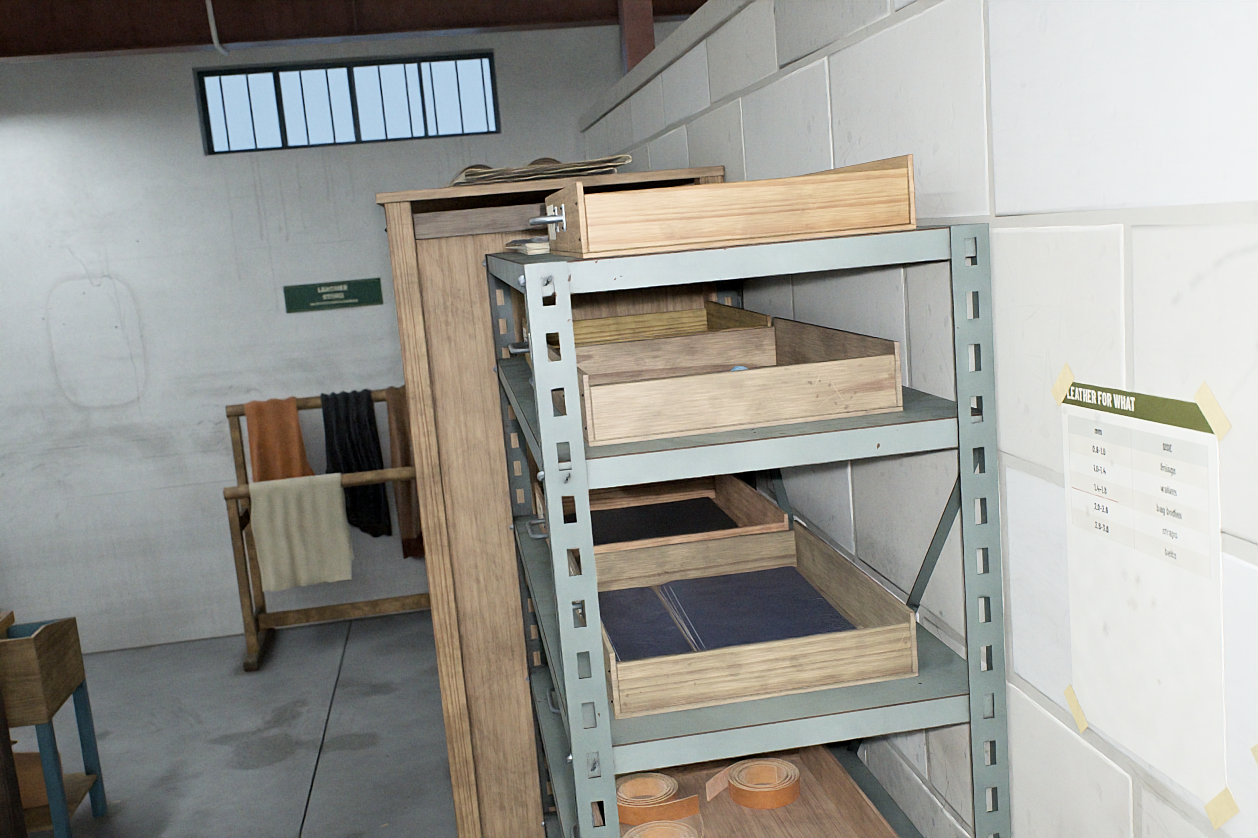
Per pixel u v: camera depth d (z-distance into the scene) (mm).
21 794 3818
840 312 1586
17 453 5657
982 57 1106
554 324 1069
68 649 3896
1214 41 781
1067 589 1056
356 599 6006
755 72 1867
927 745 1443
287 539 5390
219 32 4820
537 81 5771
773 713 1181
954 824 1379
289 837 3814
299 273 5733
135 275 5621
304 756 4420
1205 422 828
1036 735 1147
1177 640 890
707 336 1578
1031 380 1078
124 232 5585
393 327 5837
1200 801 890
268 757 4438
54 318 5594
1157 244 866
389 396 5687
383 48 5641
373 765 4292
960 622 1299
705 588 1546
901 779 1544
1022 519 1128
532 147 5813
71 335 5616
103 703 5141
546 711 1947
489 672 2240
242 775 4303
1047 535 1082
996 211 1110
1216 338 811
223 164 5608
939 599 1351
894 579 1489
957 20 1149
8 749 3528
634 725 1181
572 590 1108
